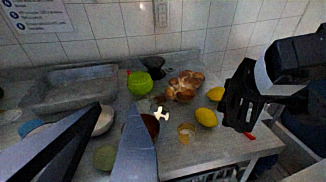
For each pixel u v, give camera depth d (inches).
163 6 29.48
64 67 31.44
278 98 10.11
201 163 17.03
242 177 26.12
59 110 23.46
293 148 45.36
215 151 18.08
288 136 46.11
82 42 30.55
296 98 10.21
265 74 8.60
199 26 34.03
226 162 18.09
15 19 26.61
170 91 25.04
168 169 16.59
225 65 41.97
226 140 19.21
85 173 16.68
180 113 22.97
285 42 7.80
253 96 11.00
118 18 29.54
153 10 30.11
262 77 8.93
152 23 31.37
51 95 27.39
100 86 29.17
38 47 29.55
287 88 8.42
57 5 26.64
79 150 4.24
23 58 30.09
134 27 31.02
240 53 40.84
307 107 9.72
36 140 3.37
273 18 37.32
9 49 28.84
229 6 33.21
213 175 26.03
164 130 20.56
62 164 3.93
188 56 36.37
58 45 30.01
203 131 20.30
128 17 29.81
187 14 32.01
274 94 9.24
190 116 22.44
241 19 35.51
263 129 20.48
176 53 35.18
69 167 3.92
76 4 27.10
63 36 29.34
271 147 18.50
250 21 36.33
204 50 37.75
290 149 46.28
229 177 27.57
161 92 27.22
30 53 29.85
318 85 44.15
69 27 28.69
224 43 37.97
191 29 33.97
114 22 29.76
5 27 26.98
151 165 2.63
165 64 35.78
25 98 22.90
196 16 32.67
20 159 2.93
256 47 40.94
